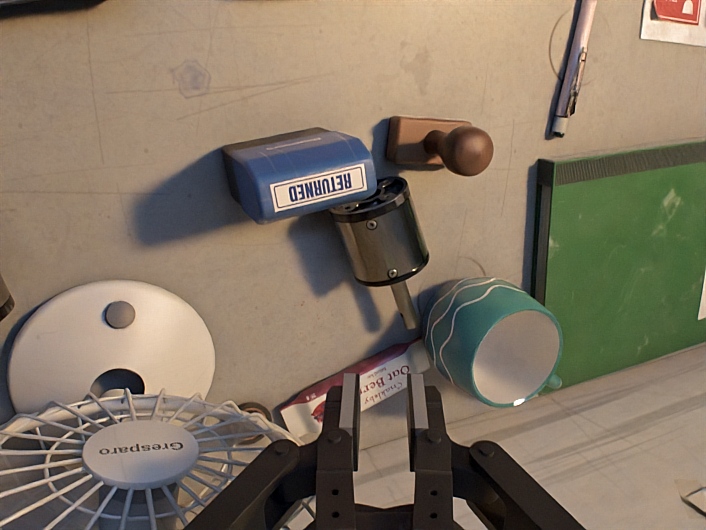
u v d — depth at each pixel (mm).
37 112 344
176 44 362
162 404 356
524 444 526
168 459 262
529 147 490
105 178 370
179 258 404
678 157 534
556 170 483
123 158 371
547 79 476
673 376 620
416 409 241
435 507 190
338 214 399
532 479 206
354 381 258
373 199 403
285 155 338
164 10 354
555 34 466
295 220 428
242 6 370
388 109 430
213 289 420
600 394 594
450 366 448
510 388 476
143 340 384
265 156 337
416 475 202
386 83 424
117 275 391
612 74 501
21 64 332
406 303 448
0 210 352
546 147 497
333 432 226
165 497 263
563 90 478
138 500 258
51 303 369
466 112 457
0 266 361
